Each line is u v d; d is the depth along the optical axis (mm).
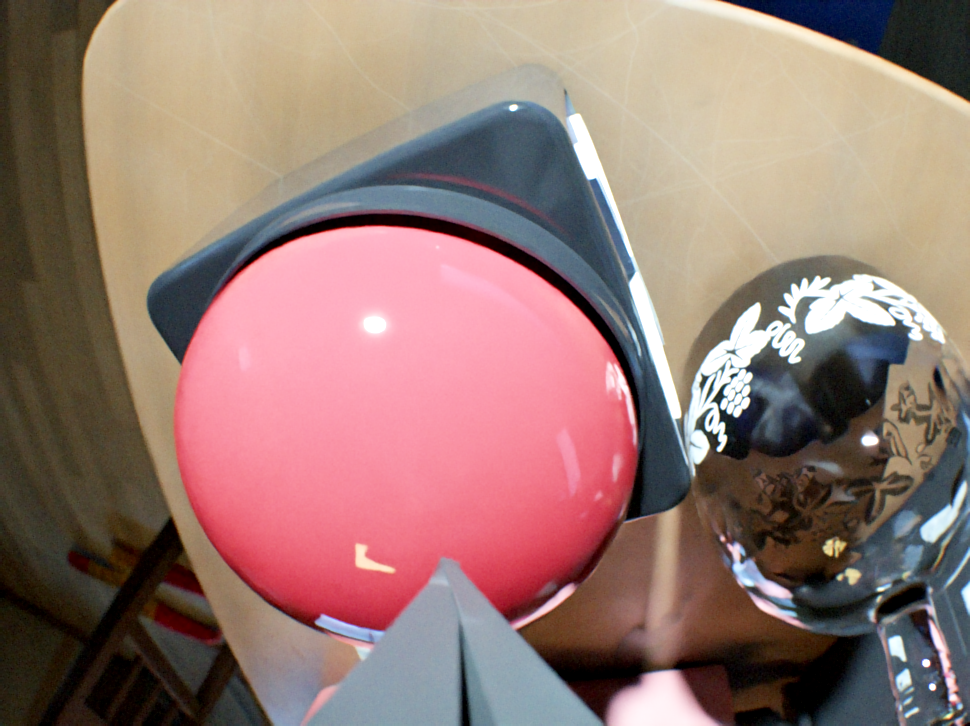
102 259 191
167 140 163
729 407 144
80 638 2127
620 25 135
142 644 674
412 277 80
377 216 102
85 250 1002
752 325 152
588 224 97
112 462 1351
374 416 74
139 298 198
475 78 148
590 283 98
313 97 154
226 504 82
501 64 145
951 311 163
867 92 132
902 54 648
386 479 75
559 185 94
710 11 129
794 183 151
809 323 135
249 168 167
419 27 141
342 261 82
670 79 141
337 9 139
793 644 281
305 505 76
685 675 287
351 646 317
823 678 274
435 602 60
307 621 91
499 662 53
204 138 163
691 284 173
